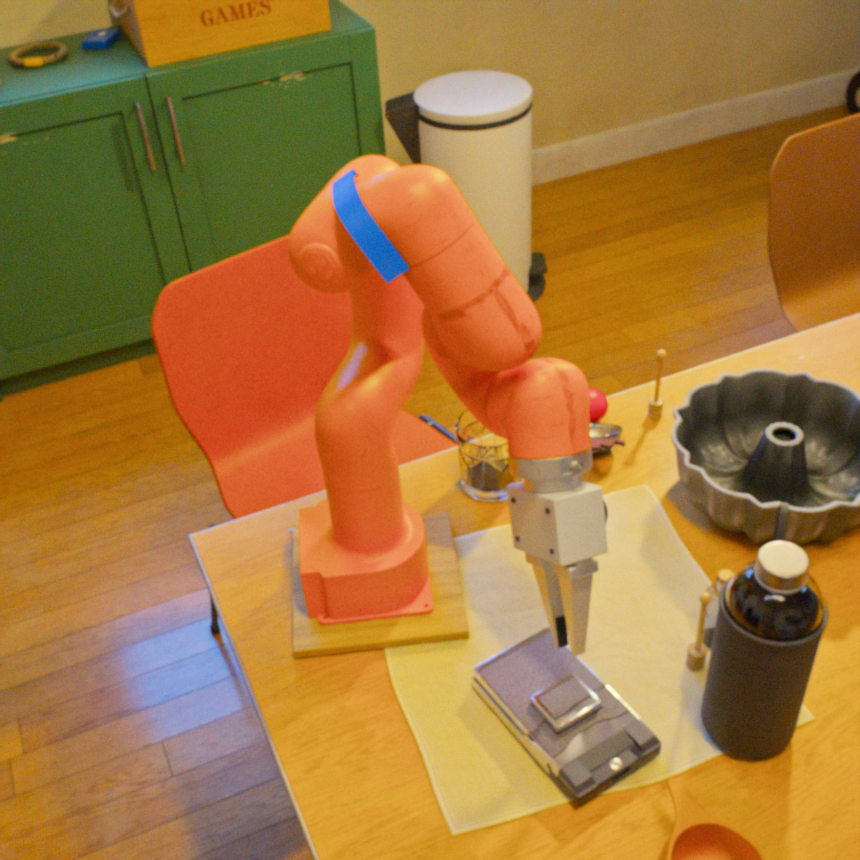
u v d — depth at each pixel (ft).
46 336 8.994
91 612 7.230
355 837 3.245
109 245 8.748
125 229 8.723
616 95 11.591
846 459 4.343
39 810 6.064
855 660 3.631
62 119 7.991
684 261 10.290
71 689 6.727
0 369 8.972
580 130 11.668
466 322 2.959
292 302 6.086
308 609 3.850
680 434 4.222
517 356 3.010
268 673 3.759
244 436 6.156
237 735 6.371
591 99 11.492
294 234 2.993
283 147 8.862
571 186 11.693
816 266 7.000
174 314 5.681
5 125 7.852
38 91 7.931
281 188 9.072
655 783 3.319
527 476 3.176
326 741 3.522
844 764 3.326
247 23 8.281
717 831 3.021
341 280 3.015
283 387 6.221
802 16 11.979
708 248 10.451
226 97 8.422
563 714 3.378
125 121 8.187
